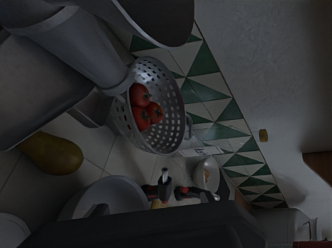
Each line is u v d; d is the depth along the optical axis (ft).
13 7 0.947
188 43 2.369
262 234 0.534
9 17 0.974
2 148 1.099
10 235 1.447
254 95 2.883
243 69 2.605
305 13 2.143
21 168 1.592
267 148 3.705
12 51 1.117
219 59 2.521
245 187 4.672
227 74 2.662
